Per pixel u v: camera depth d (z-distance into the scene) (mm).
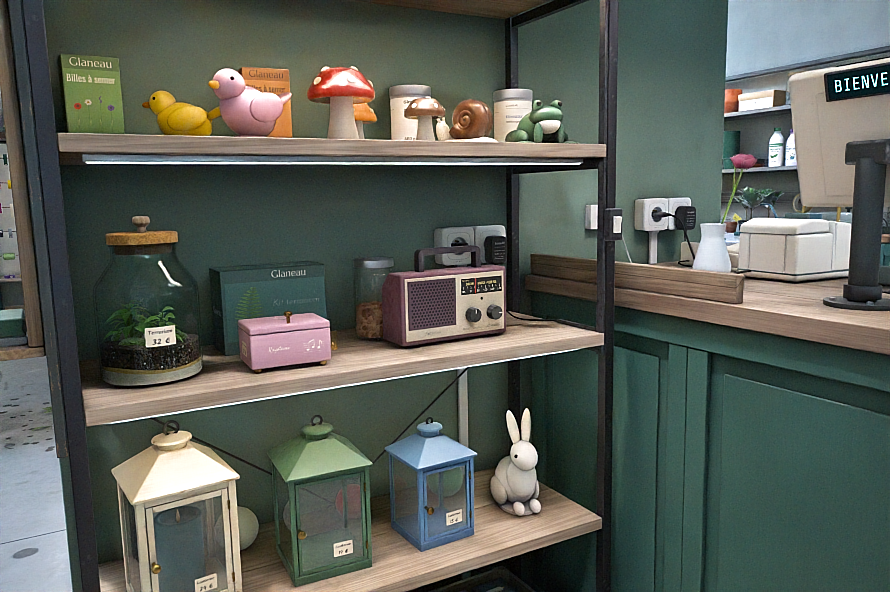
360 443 1528
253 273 1232
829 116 1166
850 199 1184
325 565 1204
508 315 1576
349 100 1149
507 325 1456
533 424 1713
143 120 1247
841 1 3437
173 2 1249
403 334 1240
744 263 1505
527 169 1536
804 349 1063
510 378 1663
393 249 1512
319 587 1181
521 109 1458
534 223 1685
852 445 1020
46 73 863
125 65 1223
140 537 1045
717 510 1254
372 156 1116
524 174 1654
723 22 1912
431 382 1597
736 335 1168
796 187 3726
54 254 889
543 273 1624
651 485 1386
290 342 1111
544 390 1669
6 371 4712
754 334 1138
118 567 1261
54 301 895
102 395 996
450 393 1625
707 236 1340
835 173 1189
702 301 1210
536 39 1627
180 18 1257
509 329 1413
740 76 3874
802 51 3632
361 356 1202
